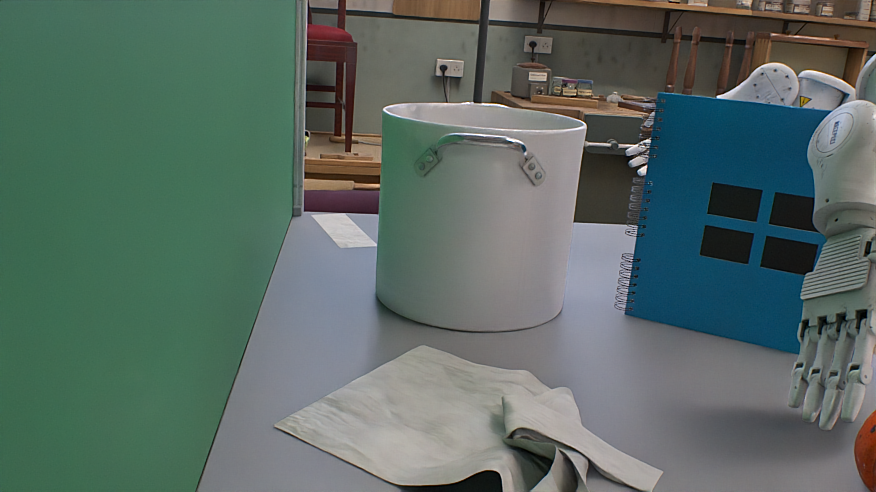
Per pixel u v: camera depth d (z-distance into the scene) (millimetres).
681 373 899
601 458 683
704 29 3386
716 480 680
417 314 993
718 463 709
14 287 269
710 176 979
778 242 959
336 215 1513
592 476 675
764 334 993
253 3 841
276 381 810
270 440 696
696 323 1033
